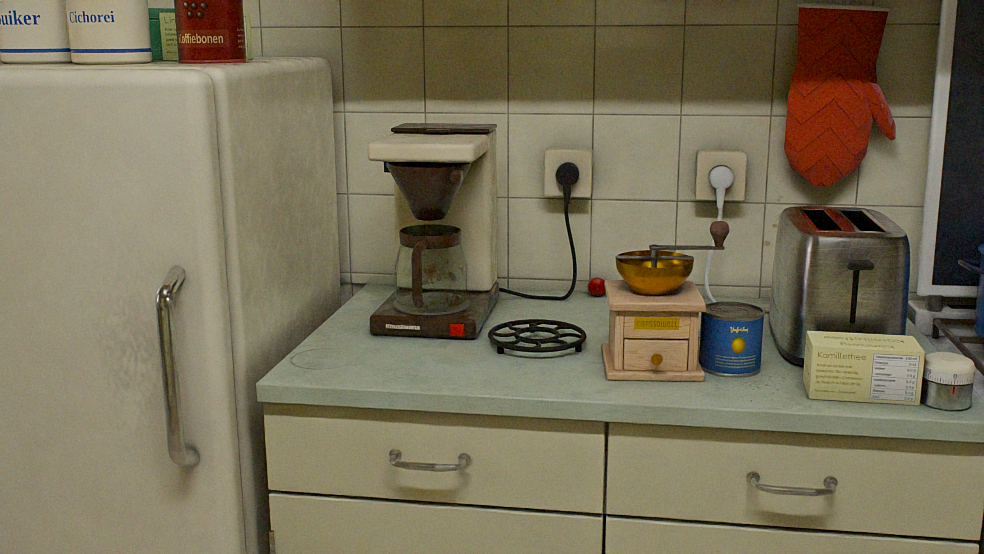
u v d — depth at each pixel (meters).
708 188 1.682
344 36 1.758
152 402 1.334
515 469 1.326
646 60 1.685
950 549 1.256
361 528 1.385
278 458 1.379
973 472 1.228
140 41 1.394
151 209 1.267
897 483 1.247
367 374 1.372
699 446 1.277
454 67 1.740
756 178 1.703
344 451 1.360
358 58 1.763
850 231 1.366
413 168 1.477
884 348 1.245
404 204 1.649
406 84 1.761
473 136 1.566
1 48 1.418
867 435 1.223
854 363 1.251
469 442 1.327
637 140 1.719
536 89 1.726
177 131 1.236
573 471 1.313
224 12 1.389
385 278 1.854
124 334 1.316
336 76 1.777
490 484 1.337
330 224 1.740
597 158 1.738
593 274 1.789
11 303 1.332
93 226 1.285
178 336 1.304
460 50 1.731
